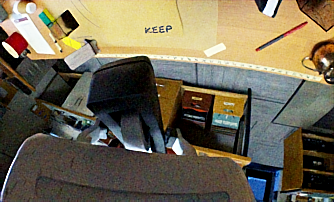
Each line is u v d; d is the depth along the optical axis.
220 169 0.124
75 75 2.707
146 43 0.516
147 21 0.431
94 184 0.092
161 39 0.478
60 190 0.083
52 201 0.073
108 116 0.137
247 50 0.384
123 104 0.121
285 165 1.872
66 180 0.088
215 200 0.100
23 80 1.794
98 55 0.673
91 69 2.552
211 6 0.325
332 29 0.205
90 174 0.097
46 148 0.103
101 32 0.540
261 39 0.336
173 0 0.345
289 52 0.320
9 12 0.581
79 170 0.097
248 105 1.477
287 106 1.520
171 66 1.807
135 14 0.422
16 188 0.070
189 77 1.852
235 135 1.887
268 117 1.852
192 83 1.926
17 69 1.699
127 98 0.114
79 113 2.005
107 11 0.442
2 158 2.052
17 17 0.589
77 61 0.598
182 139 0.161
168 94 1.815
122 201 0.089
